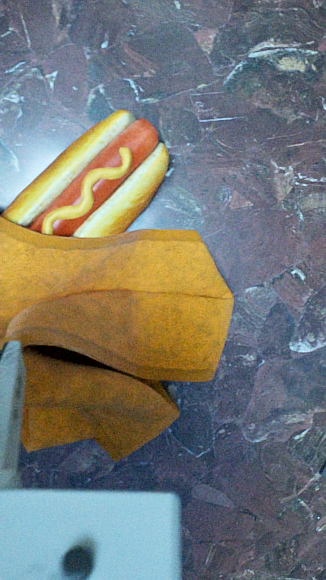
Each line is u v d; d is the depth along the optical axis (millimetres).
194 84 310
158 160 274
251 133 316
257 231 325
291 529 358
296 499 355
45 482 344
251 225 325
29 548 95
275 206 324
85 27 302
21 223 274
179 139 315
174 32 305
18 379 170
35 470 343
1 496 104
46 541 96
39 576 91
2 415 149
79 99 308
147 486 348
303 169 321
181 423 343
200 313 318
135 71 307
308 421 347
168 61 307
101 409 308
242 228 325
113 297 295
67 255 273
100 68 306
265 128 316
